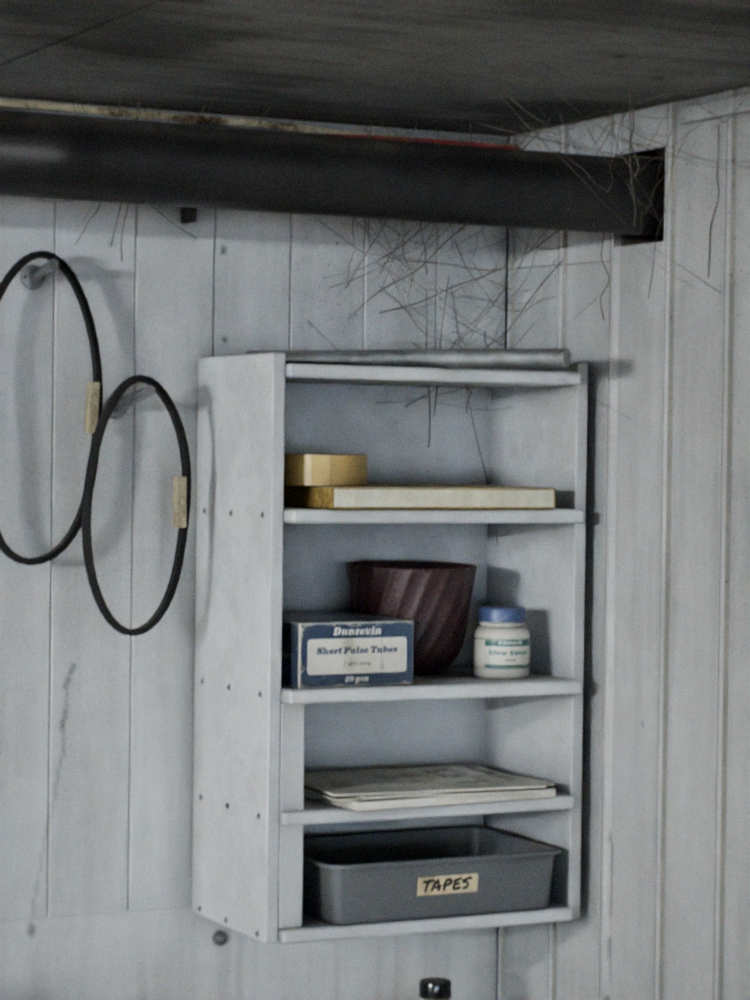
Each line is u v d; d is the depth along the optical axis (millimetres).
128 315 3033
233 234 3092
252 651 2922
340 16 2367
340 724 3162
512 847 3128
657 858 2945
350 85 2816
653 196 2942
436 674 3095
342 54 2595
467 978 3263
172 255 3056
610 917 3045
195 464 3075
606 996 3050
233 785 2969
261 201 2740
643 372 2984
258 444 2909
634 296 3002
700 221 2879
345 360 3014
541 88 2821
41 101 2977
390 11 2337
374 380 2955
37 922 3000
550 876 3035
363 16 2365
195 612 3074
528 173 2869
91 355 2977
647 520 2975
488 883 2996
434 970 3241
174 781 3073
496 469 3230
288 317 3127
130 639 3044
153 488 3052
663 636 2936
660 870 2941
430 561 3185
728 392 2822
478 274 3245
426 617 3046
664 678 2936
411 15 2357
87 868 3025
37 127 2613
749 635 2790
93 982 3033
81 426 3009
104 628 3028
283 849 2893
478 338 3247
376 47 2546
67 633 3007
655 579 2959
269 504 2881
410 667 2955
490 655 3046
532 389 3149
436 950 3242
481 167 2843
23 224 2971
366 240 3173
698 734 2879
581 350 3109
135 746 3049
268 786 2883
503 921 3012
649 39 2476
